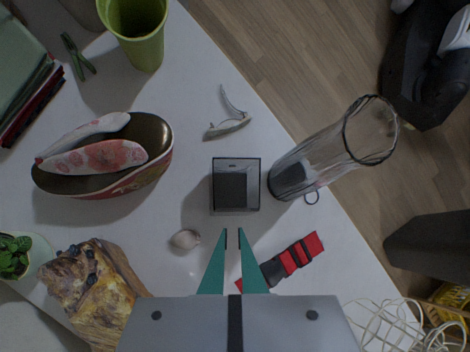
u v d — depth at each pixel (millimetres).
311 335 96
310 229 413
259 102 343
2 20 243
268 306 111
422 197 1185
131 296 294
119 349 103
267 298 115
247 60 926
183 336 104
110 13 247
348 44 933
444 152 1120
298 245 410
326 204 402
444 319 1279
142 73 317
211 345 99
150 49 269
